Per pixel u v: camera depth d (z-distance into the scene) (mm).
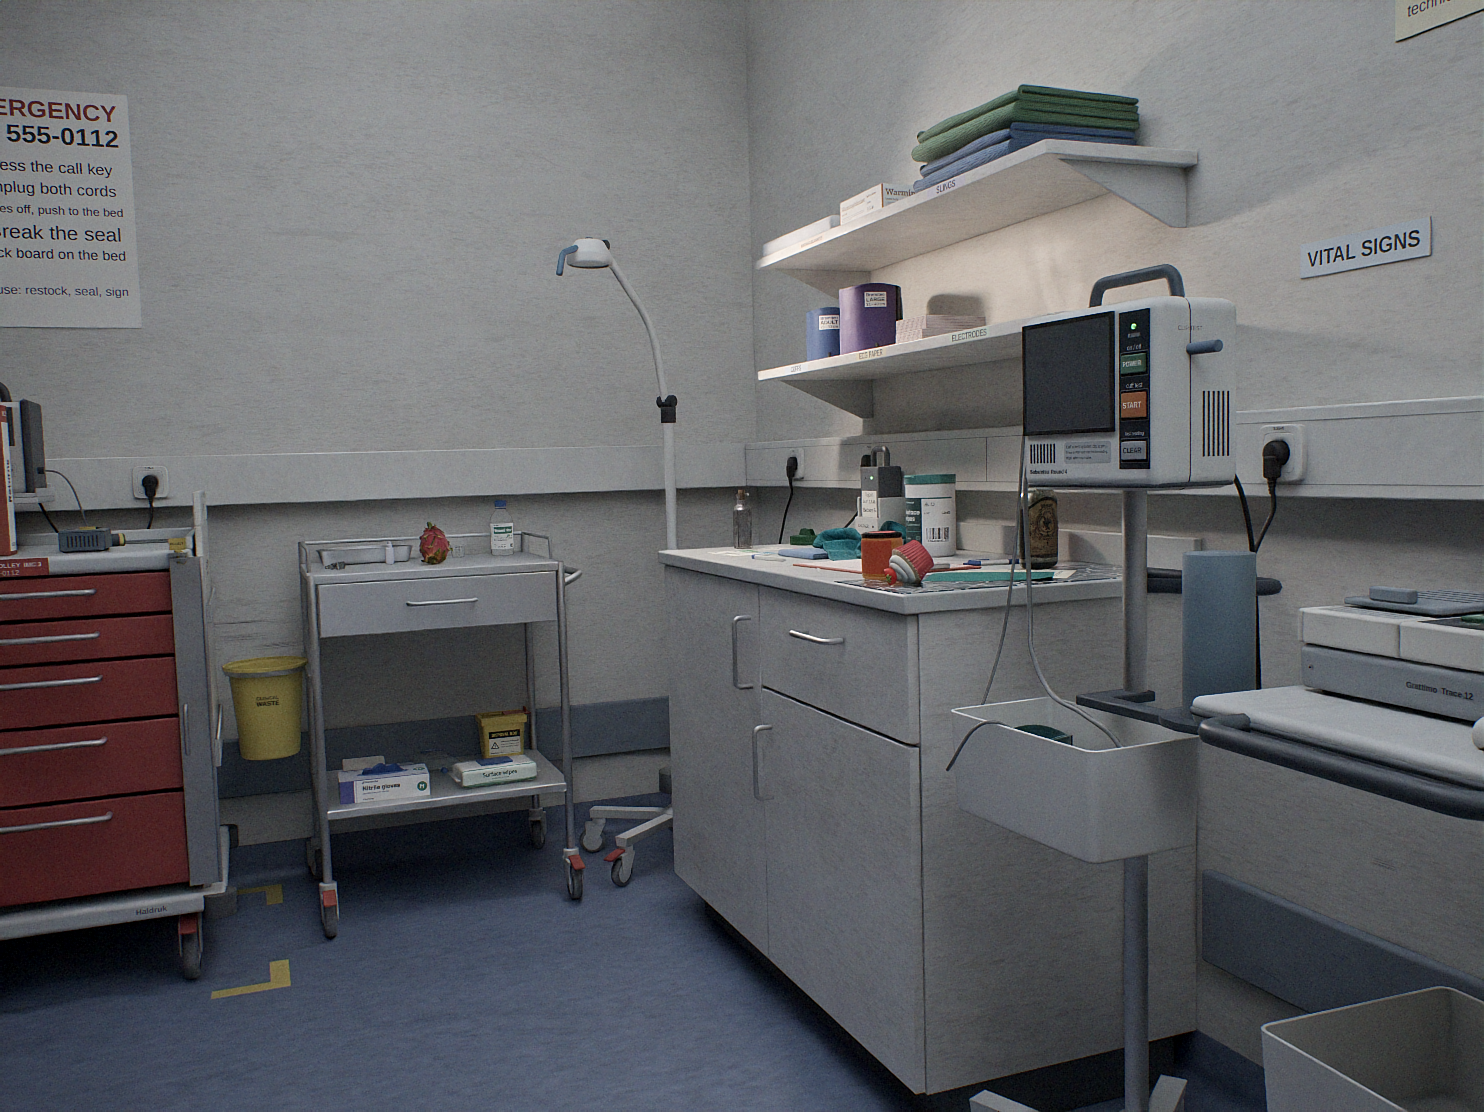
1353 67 1772
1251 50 1945
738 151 3825
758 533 3927
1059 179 2149
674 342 3787
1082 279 2363
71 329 3194
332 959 2862
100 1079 2321
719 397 3852
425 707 3581
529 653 3581
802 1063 2306
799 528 3638
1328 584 1863
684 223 3776
